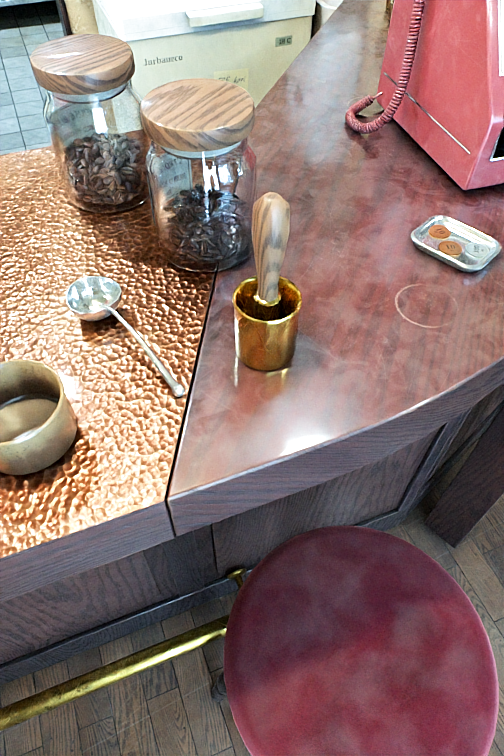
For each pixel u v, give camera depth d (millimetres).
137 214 572
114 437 402
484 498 1193
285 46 1498
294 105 725
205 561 1128
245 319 401
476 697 594
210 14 1332
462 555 1393
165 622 1287
